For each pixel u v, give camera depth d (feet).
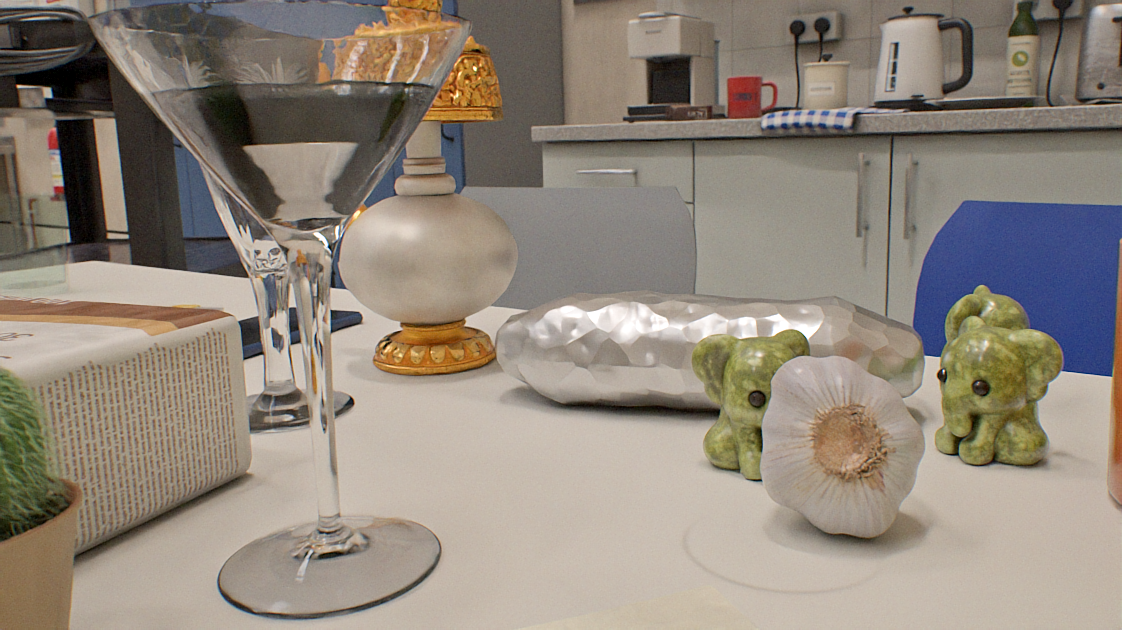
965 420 1.207
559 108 9.810
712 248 6.826
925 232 5.853
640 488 1.168
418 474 1.239
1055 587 0.894
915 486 1.150
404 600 0.903
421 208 1.712
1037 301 2.763
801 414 0.989
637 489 1.165
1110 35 5.639
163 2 11.435
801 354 1.235
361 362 1.872
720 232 6.763
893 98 6.724
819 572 0.935
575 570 0.954
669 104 7.341
